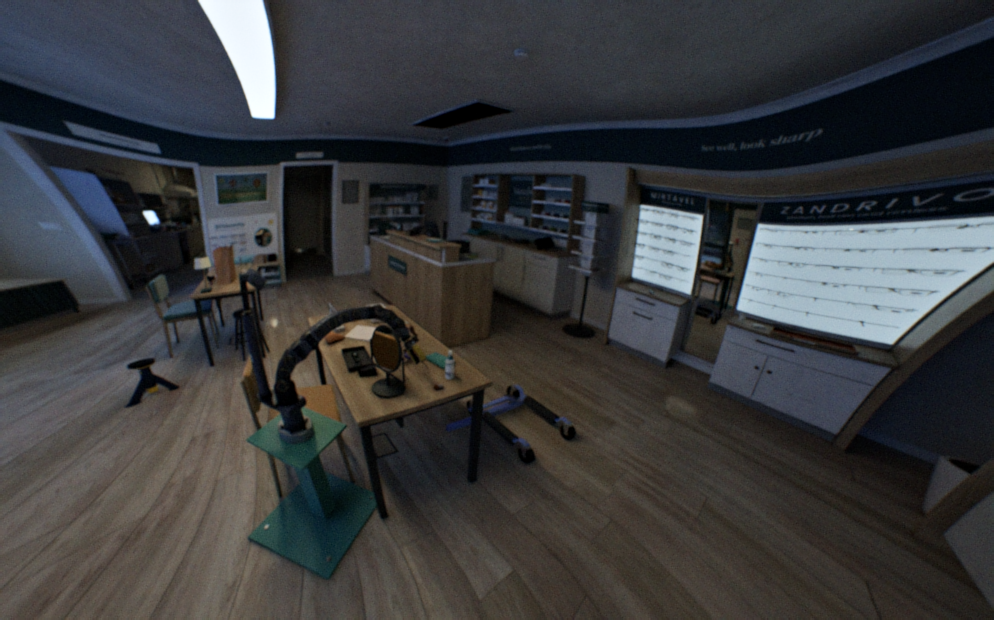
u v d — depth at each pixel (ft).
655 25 4.574
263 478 4.898
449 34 5.466
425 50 6.276
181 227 21.112
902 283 6.267
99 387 7.121
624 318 11.179
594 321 13.799
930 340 5.613
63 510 4.629
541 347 11.661
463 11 4.605
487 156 18.293
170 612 3.500
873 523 5.122
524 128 15.164
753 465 5.691
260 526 4.076
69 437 5.808
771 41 5.125
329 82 7.993
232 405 6.706
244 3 4.634
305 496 4.243
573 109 10.569
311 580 3.561
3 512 4.779
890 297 6.354
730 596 3.794
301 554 3.774
